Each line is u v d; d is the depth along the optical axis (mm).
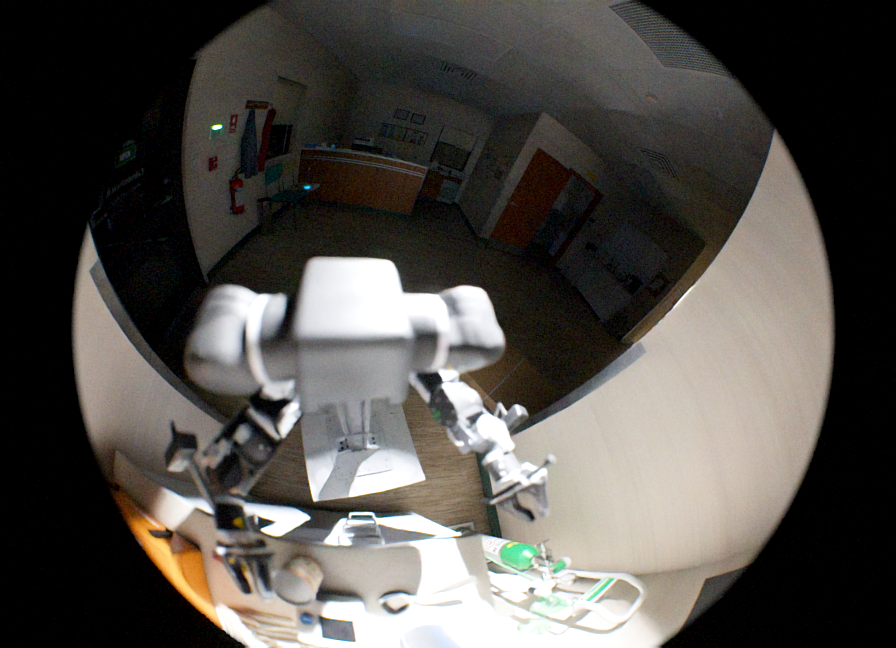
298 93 1088
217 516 77
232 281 1315
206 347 103
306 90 1137
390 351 175
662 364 429
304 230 2229
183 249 737
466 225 4393
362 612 107
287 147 1722
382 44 833
